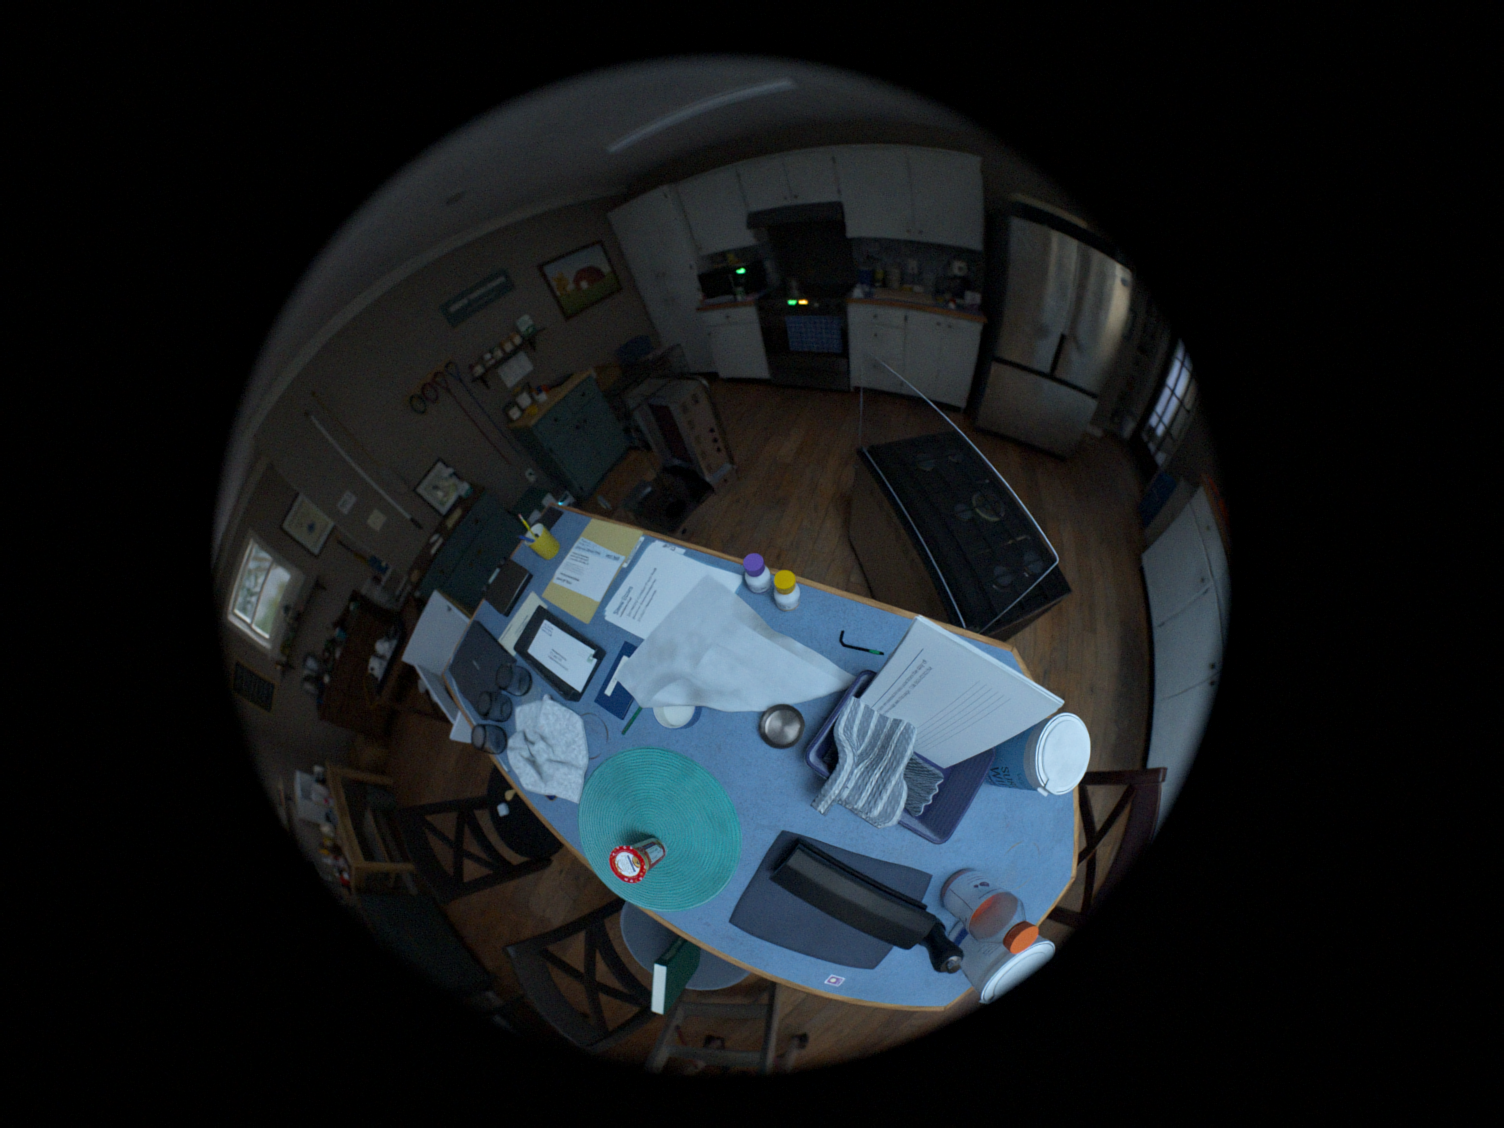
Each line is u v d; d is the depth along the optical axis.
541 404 1.944
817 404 2.488
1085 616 1.024
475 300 1.316
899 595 1.127
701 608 0.687
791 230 1.732
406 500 1.468
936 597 0.822
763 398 2.728
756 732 0.533
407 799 1.420
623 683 0.635
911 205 0.992
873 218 1.220
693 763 0.523
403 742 1.748
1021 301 0.904
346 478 1.027
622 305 2.426
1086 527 1.238
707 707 0.581
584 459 2.319
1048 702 0.206
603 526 0.926
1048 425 1.382
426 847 0.449
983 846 0.289
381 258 0.471
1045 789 0.195
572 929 0.396
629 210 1.628
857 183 1.018
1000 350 1.254
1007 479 1.616
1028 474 1.580
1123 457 1.302
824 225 1.581
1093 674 0.866
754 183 1.277
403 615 1.419
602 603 0.780
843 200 1.186
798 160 0.998
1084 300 0.576
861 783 0.357
